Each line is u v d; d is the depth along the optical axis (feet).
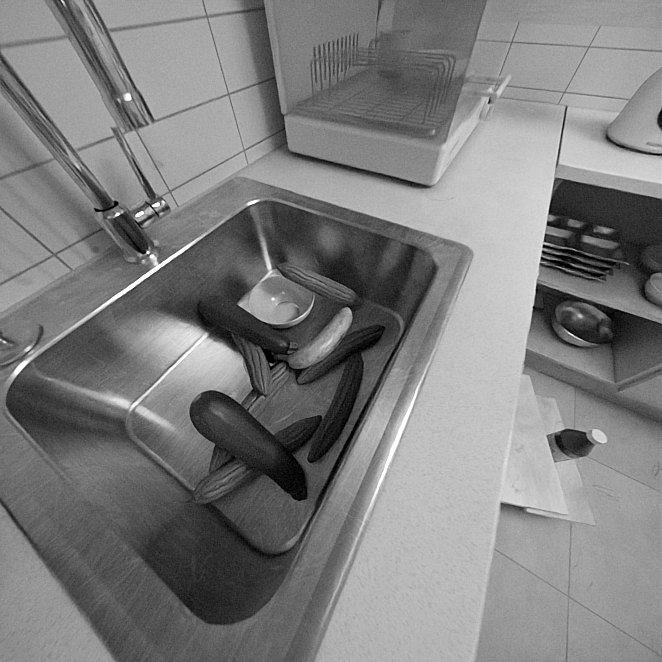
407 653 0.560
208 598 0.674
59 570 0.637
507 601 2.515
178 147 1.509
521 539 2.784
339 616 0.594
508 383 0.917
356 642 0.570
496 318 1.086
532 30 2.463
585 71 2.475
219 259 1.600
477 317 1.090
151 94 1.304
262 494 1.188
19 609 0.608
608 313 3.884
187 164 1.590
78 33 0.488
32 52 0.954
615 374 3.296
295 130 1.869
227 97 1.640
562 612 2.467
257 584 0.801
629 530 2.815
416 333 1.038
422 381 0.916
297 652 0.555
